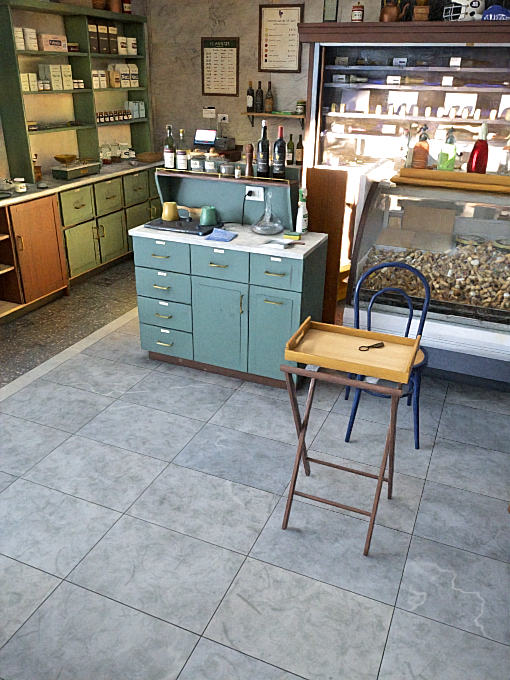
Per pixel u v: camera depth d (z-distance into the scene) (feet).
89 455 9.562
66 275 15.775
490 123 16.970
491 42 14.398
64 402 11.050
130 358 12.763
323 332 7.801
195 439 10.028
